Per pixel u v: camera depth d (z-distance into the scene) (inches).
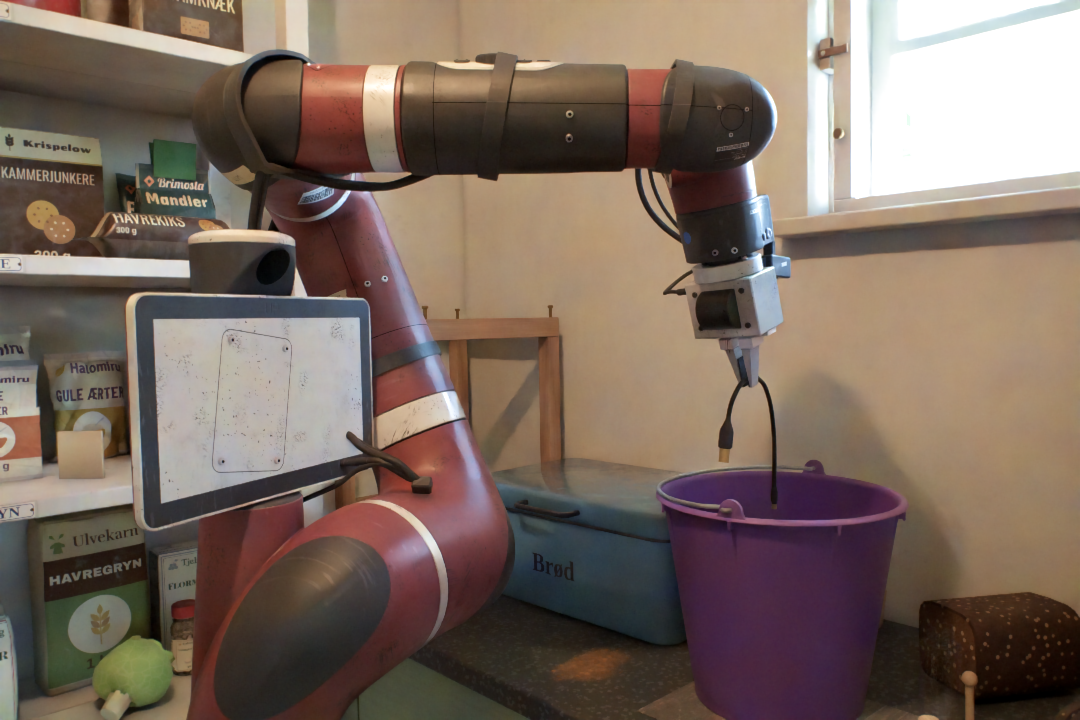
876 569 31.75
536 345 63.53
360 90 26.00
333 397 28.64
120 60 41.52
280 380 26.29
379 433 31.16
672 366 54.10
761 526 30.65
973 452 40.79
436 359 32.59
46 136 45.11
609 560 42.85
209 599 25.41
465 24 67.88
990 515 40.36
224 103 25.98
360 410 30.01
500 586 30.41
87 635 46.32
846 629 31.50
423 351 31.96
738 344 34.47
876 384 44.20
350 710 48.56
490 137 25.99
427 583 25.66
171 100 49.08
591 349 59.32
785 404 48.22
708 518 31.84
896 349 43.32
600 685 36.83
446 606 26.64
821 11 47.08
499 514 30.84
